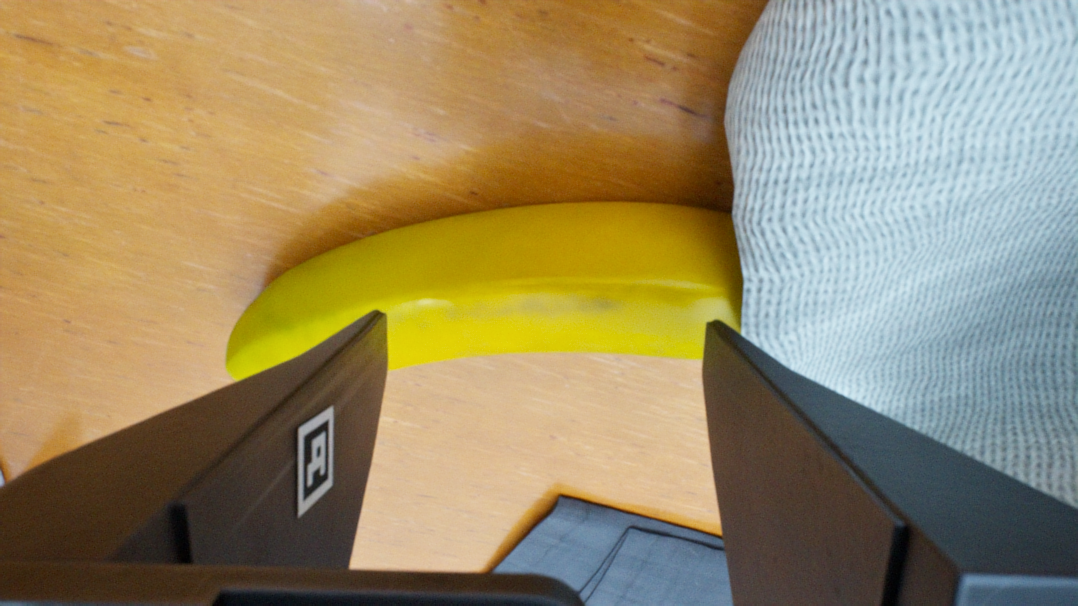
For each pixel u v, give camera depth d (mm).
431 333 154
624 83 141
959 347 151
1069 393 142
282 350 165
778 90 112
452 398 221
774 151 116
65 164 166
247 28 139
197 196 170
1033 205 120
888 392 159
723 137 147
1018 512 69
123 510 65
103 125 158
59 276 195
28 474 71
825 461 82
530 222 150
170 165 164
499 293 144
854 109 106
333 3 134
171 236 181
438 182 162
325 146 157
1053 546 63
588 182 158
